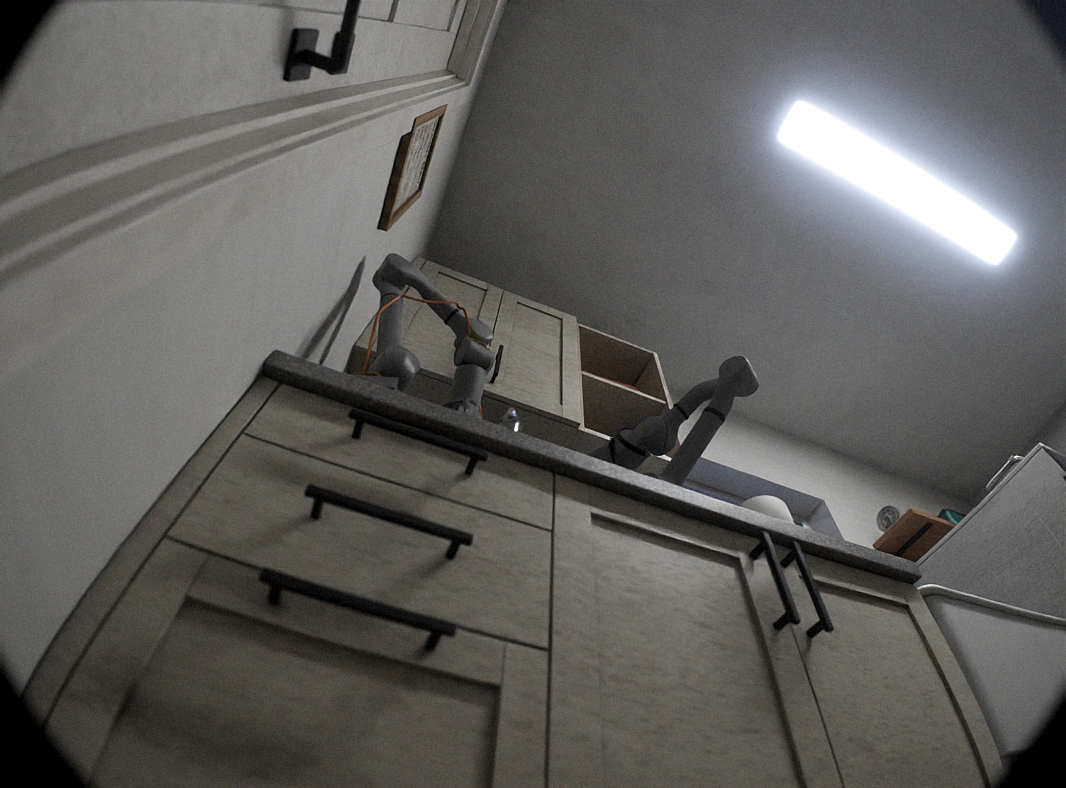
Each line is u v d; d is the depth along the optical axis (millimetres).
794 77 1855
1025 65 1735
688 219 2159
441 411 792
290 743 410
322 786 394
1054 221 2054
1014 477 1390
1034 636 953
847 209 2103
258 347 693
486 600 591
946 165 1979
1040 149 1901
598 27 1805
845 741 601
